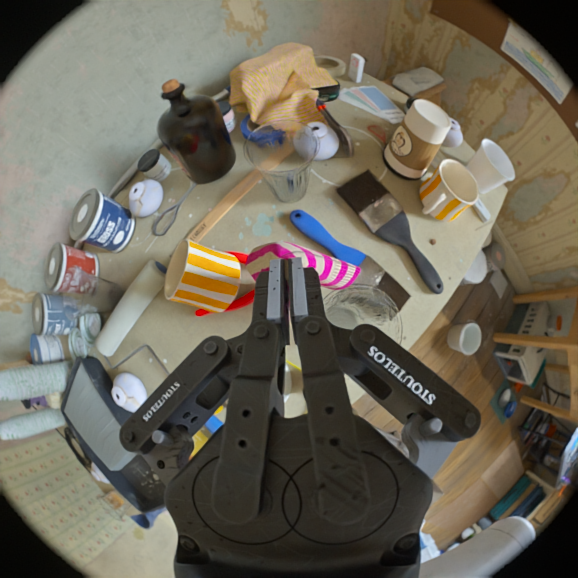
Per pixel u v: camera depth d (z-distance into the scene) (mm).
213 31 223
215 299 284
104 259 394
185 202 382
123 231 358
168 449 55
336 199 354
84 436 315
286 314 95
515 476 692
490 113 430
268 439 52
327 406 54
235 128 392
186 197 383
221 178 379
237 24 230
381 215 328
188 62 277
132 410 304
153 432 53
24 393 171
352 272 155
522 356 692
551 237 504
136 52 163
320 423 50
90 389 318
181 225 377
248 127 367
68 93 121
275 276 99
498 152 245
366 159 357
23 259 263
